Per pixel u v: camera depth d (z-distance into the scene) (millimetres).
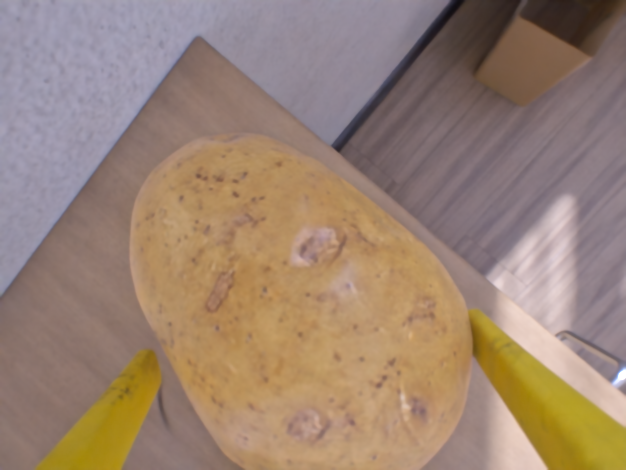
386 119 998
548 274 969
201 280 84
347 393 72
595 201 949
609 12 748
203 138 107
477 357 96
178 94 293
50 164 265
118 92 269
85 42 222
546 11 943
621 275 950
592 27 803
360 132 1007
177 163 97
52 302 313
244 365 76
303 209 85
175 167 96
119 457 79
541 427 69
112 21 227
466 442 280
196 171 93
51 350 315
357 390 72
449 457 282
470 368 93
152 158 298
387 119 998
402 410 76
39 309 315
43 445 320
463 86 973
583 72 939
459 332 86
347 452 74
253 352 76
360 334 74
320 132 782
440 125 983
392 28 682
